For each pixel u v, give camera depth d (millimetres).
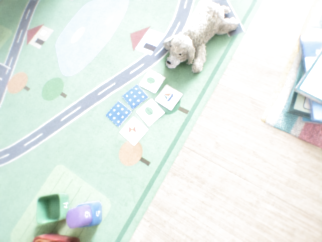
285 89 506
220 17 537
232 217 445
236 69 551
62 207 477
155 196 487
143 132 535
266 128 490
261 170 463
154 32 633
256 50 558
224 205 455
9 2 809
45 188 537
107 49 645
